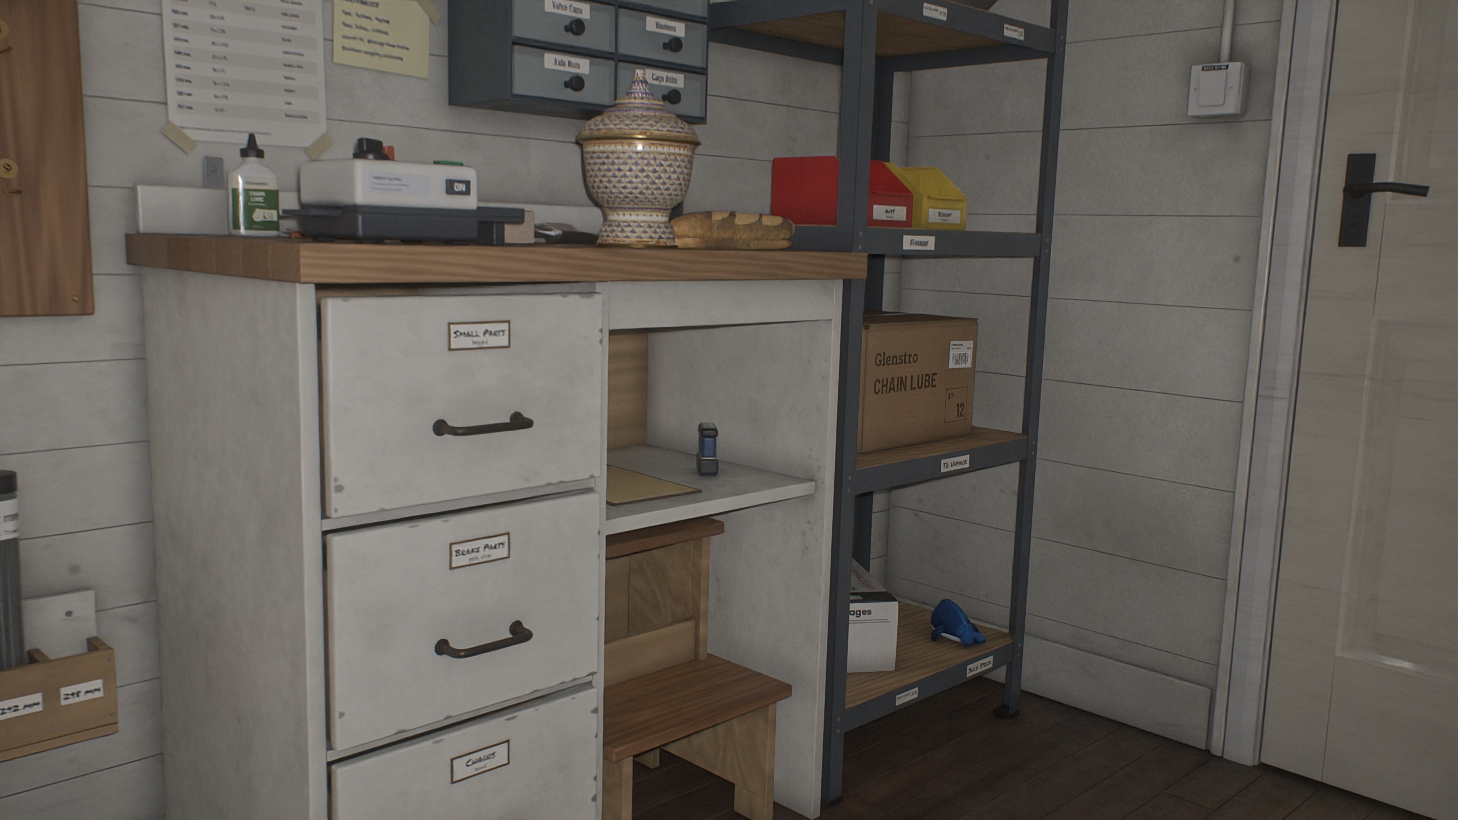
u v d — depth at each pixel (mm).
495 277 1304
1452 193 1862
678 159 1539
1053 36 2118
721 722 1910
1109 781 2063
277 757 1317
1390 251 1920
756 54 2214
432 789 1352
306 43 1612
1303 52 1972
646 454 2000
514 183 1876
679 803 1936
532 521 1403
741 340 1912
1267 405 2062
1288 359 2033
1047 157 2154
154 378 1486
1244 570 2115
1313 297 2008
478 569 1358
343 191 1253
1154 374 2218
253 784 1372
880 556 2697
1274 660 2107
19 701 1392
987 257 2451
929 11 1858
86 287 1444
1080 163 2286
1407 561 1945
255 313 1258
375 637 1275
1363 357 1961
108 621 1530
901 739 2209
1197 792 2032
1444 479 1896
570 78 1701
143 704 1575
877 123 2452
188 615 1473
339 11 1638
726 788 1993
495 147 1843
